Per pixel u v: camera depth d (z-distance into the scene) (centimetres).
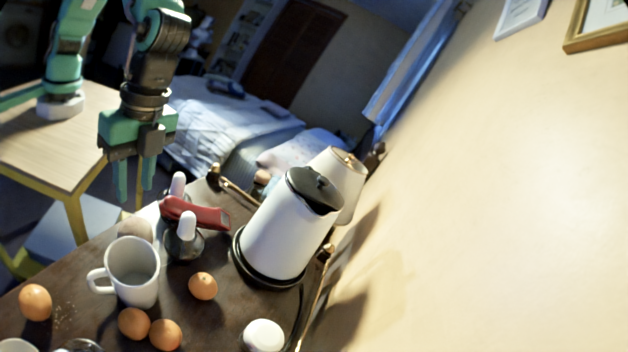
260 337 25.6
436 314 18.4
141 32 12.9
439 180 37.7
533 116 17.5
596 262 5.2
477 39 51.1
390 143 107.7
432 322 18.1
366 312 32.0
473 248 19.7
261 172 67.8
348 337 30.5
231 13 269.9
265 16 282.8
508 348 8.2
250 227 40.9
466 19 81.3
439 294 20.3
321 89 312.5
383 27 256.0
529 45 20.8
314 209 47.8
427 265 26.3
